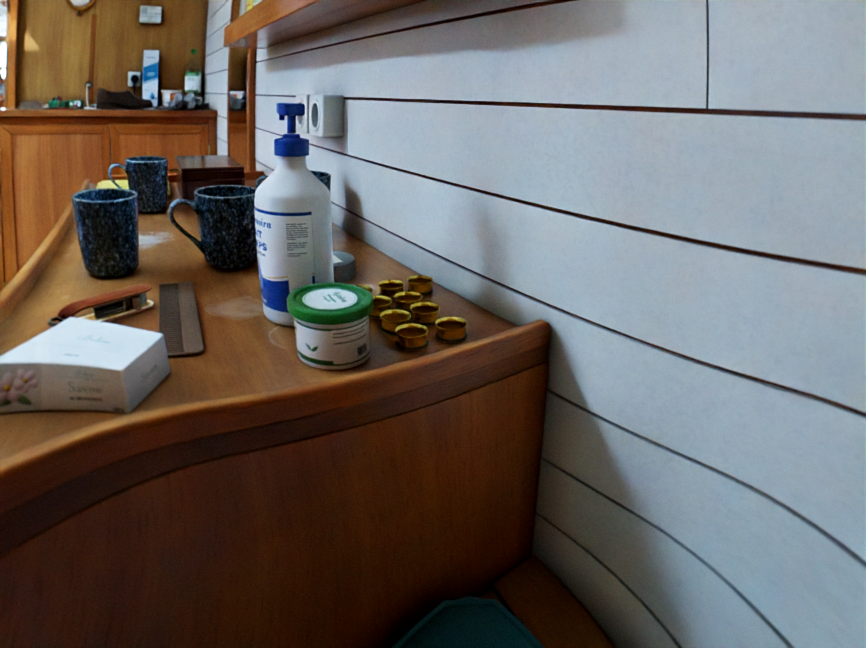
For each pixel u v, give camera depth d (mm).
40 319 341
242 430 257
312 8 633
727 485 276
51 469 196
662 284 341
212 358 338
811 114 263
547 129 436
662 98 346
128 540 215
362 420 311
